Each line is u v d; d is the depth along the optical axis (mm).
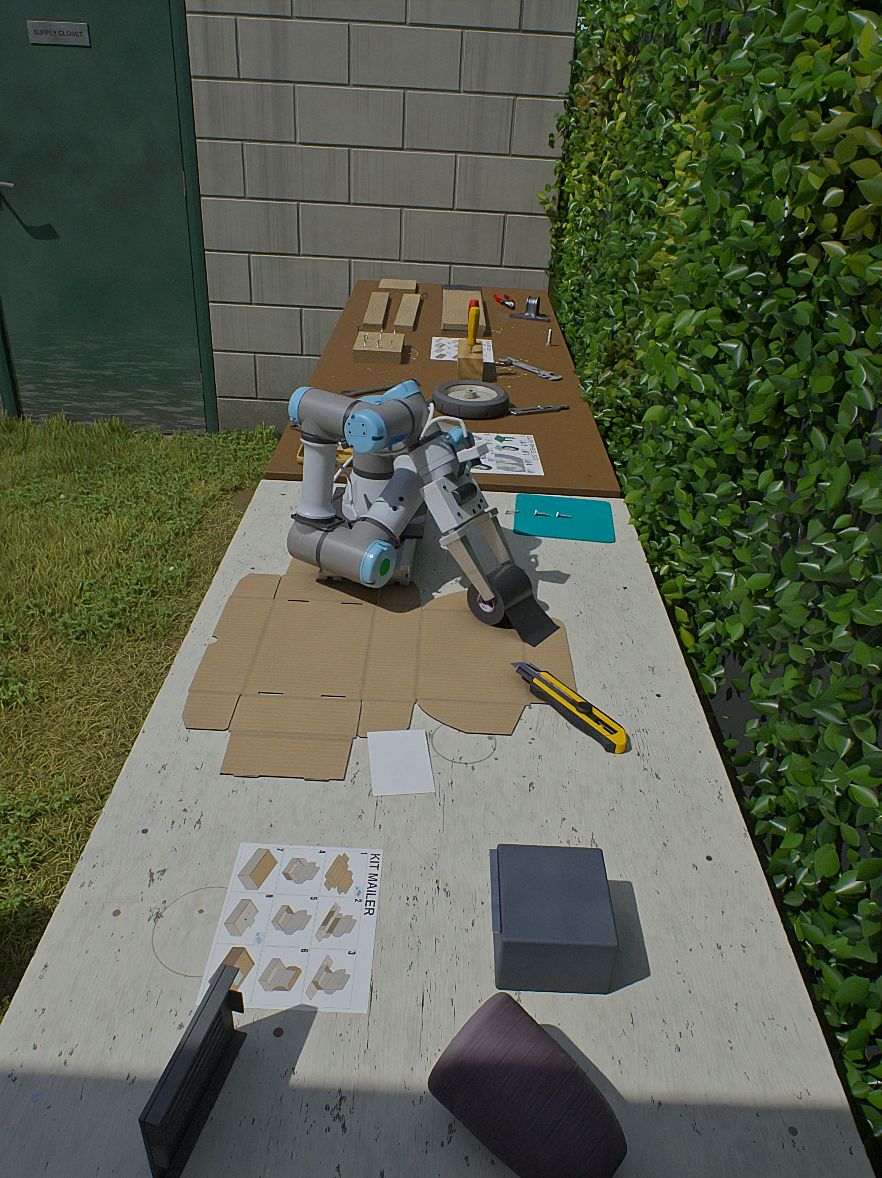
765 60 1096
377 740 1140
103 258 3555
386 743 1136
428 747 1139
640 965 875
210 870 949
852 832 925
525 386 2453
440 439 1348
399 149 3326
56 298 3639
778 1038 814
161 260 3556
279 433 3913
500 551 1424
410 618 1395
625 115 2396
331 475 1373
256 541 1595
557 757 1135
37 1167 686
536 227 3457
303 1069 767
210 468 3583
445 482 1344
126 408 3880
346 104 3247
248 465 3672
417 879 954
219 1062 765
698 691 1476
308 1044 787
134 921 888
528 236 3475
